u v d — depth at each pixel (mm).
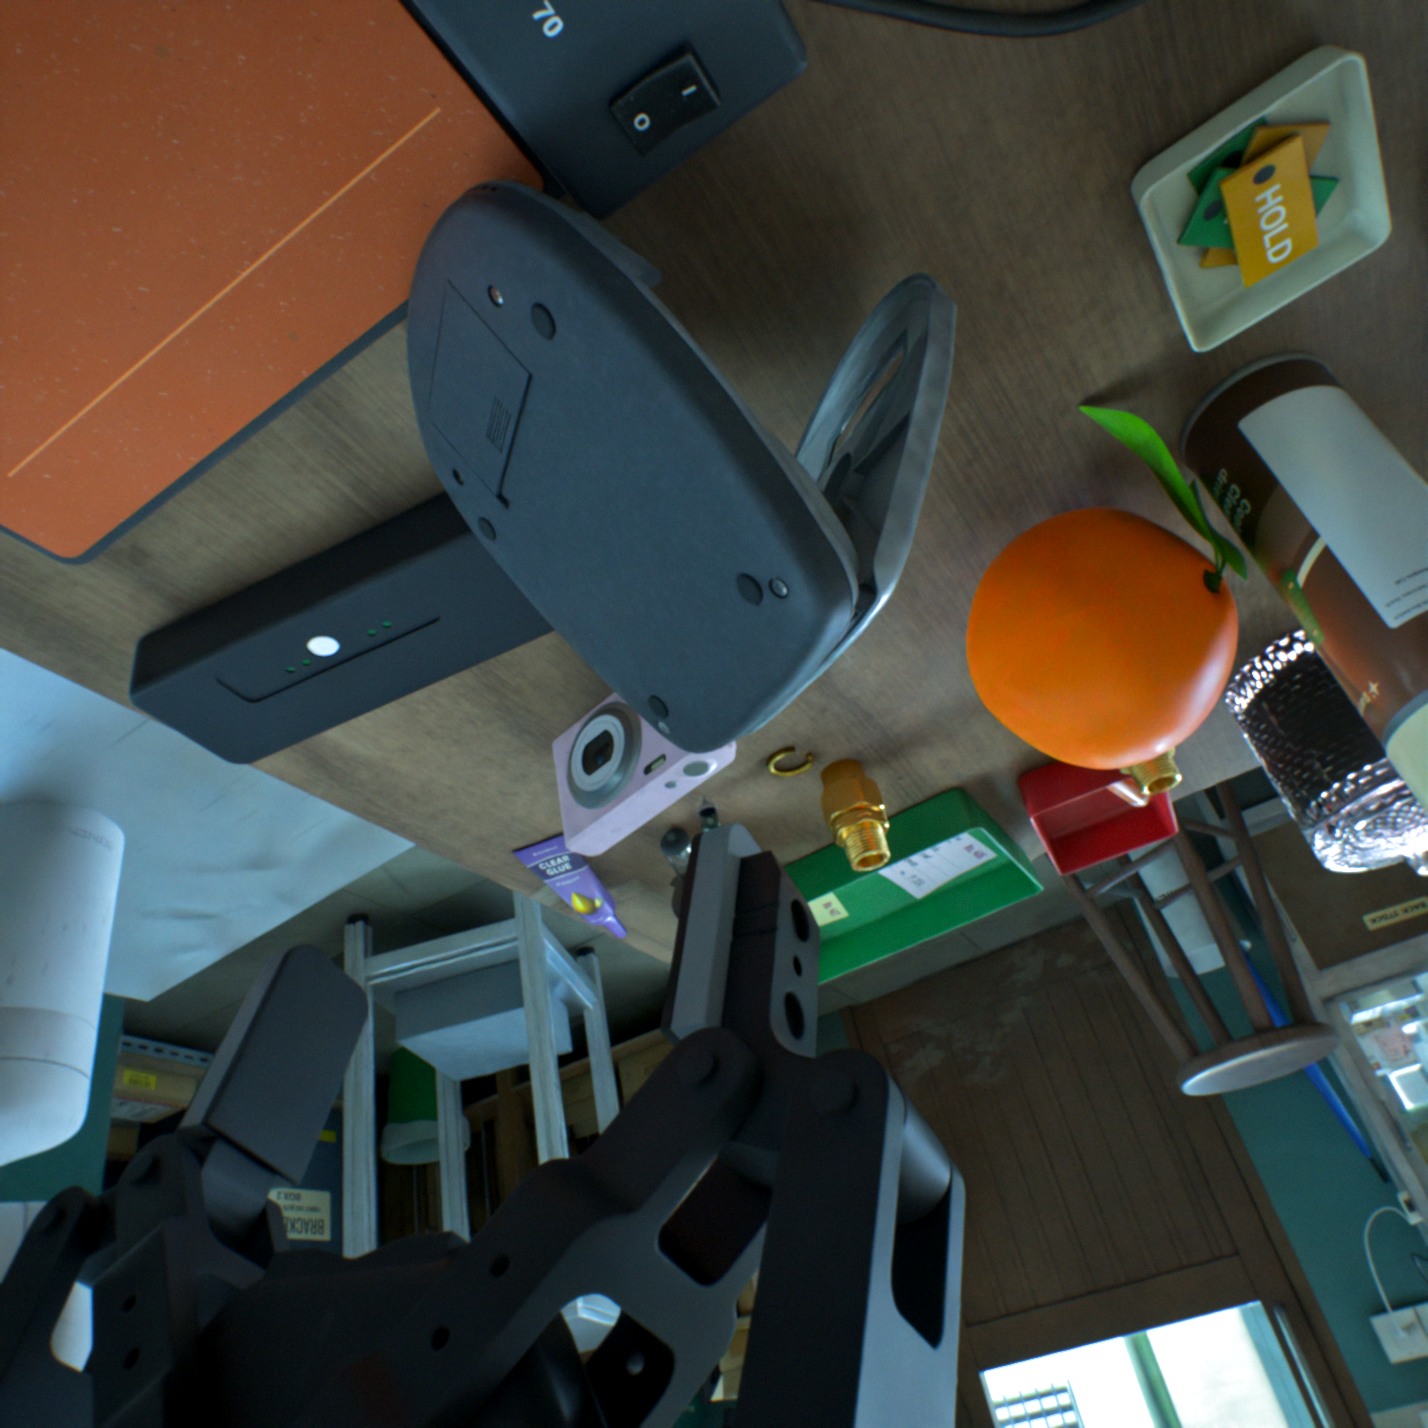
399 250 283
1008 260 333
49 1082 602
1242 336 376
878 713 527
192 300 283
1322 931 2161
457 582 363
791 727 522
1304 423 367
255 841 773
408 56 246
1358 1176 2346
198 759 685
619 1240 117
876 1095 114
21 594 364
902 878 681
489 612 378
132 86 240
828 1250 104
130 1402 126
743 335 337
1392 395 415
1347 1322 2247
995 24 270
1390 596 328
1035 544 391
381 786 496
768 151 291
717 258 314
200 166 257
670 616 278
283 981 191
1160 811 654
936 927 701
